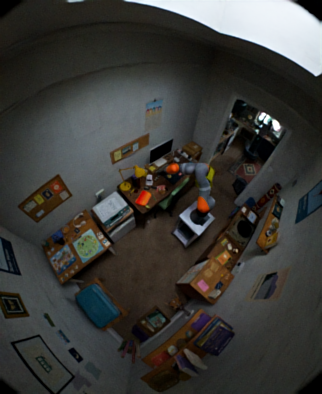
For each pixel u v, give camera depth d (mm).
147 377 476
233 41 672
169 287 2096
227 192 3213
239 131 4336
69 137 1120
